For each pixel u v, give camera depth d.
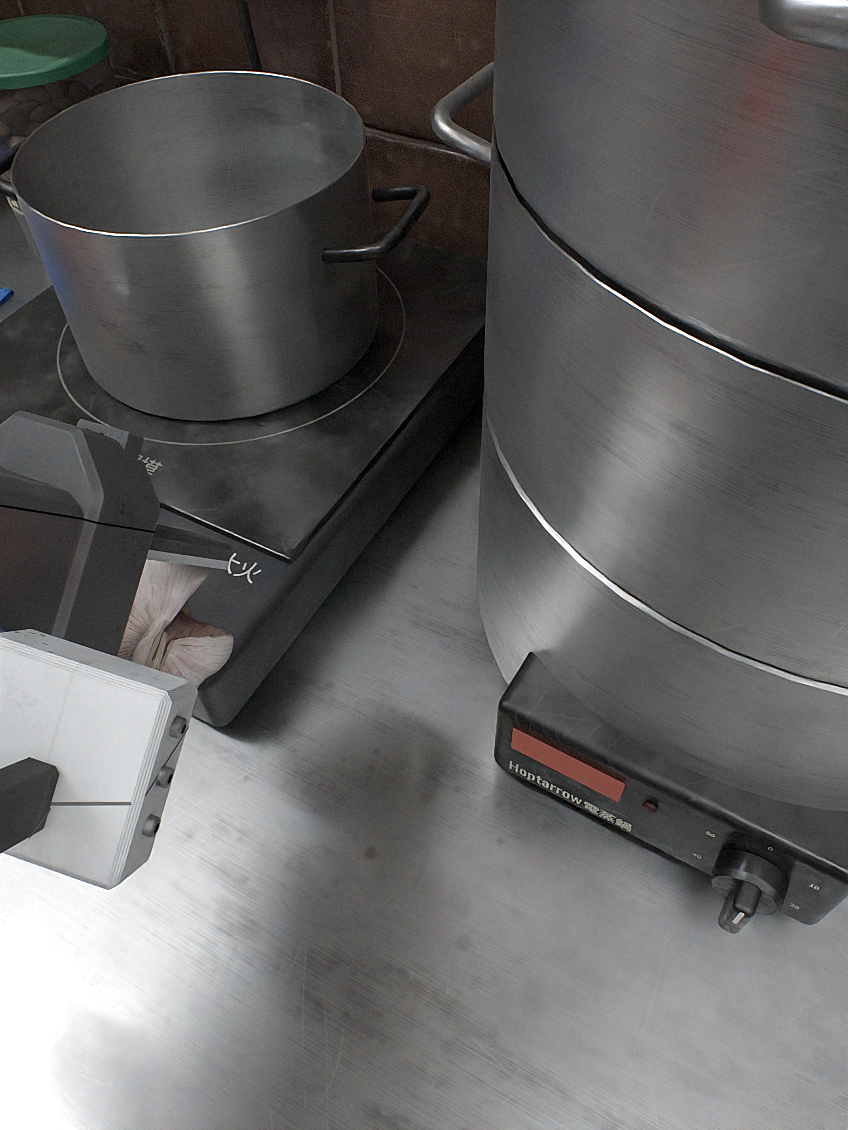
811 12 0.116
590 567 0.295
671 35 0.168
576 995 0.347
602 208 0.207
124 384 0.469
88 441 0.227
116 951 0.362
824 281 0.175
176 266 0.400
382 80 0.579
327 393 0.492
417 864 0.383
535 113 0.220
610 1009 0.344
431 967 0.355
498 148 0.259
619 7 0.176
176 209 0.558
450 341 0.520
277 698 0.438
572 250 0.235
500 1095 0.326
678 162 0.182
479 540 0.420
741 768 0.314
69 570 0.221
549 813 0.396
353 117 0.469
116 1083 0.331
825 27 0.116
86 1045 0.339
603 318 0.226
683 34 0.166
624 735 0.341
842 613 0.236
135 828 0.146
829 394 0.192
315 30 0.576
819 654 0.252
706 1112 0.320
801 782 0.308
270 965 0.357
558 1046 0.336
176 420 0.480
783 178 0.167
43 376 0.508
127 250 0.394
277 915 0.370
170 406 0.469
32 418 0.233
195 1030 0.342
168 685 0.150
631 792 0.343
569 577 0.308
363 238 0.463
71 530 0.218
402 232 0.422
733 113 0.167
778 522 0.224
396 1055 0.335
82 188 0.503
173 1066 0.334
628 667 0.311
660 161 0.186
